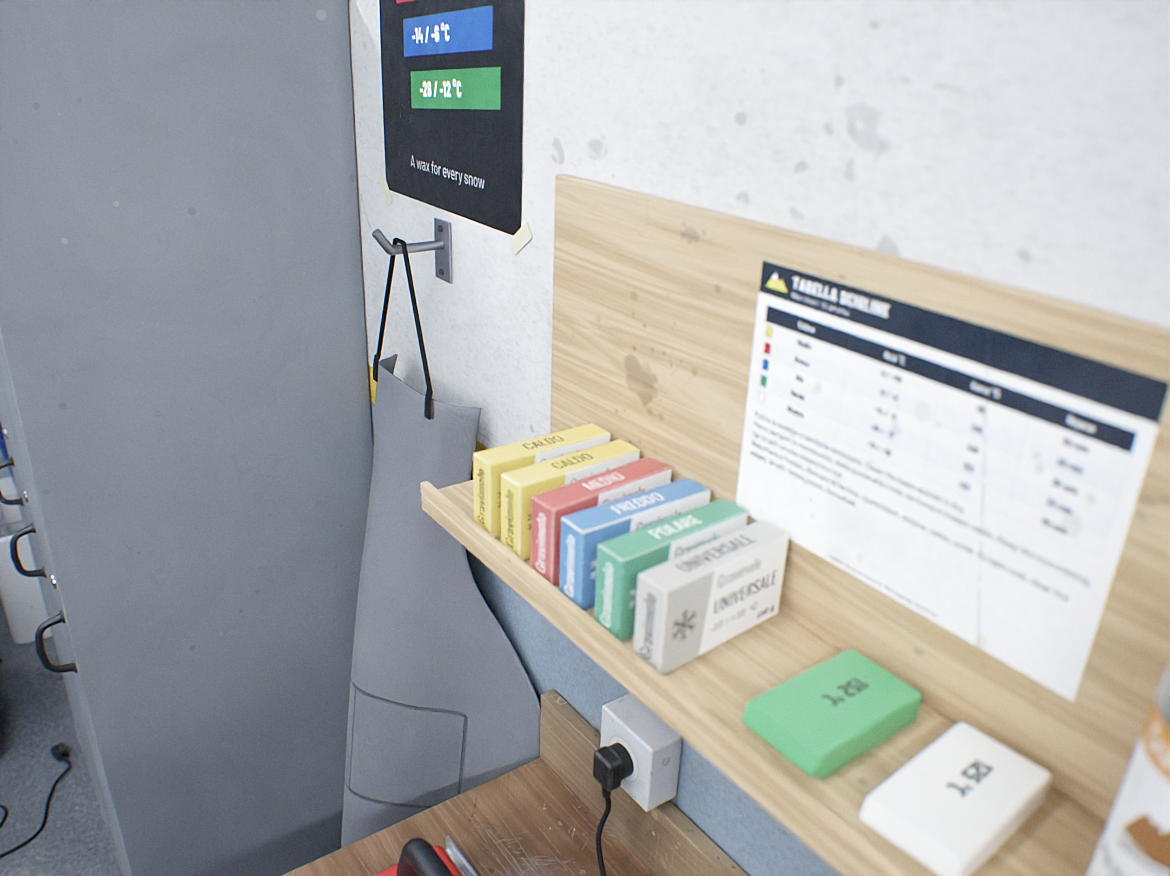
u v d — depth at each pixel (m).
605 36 0.815
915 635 0.655
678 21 0.738
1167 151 0.469
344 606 1.556
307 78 1.225
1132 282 0.499
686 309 0.782
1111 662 0.537
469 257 1.100
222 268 1.247
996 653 0.602
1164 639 0.508
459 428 1.126
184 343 1.252
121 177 1.135
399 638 1.242
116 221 1.149
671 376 0.817
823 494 0.699
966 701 0.630
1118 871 0.444
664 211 0.778
